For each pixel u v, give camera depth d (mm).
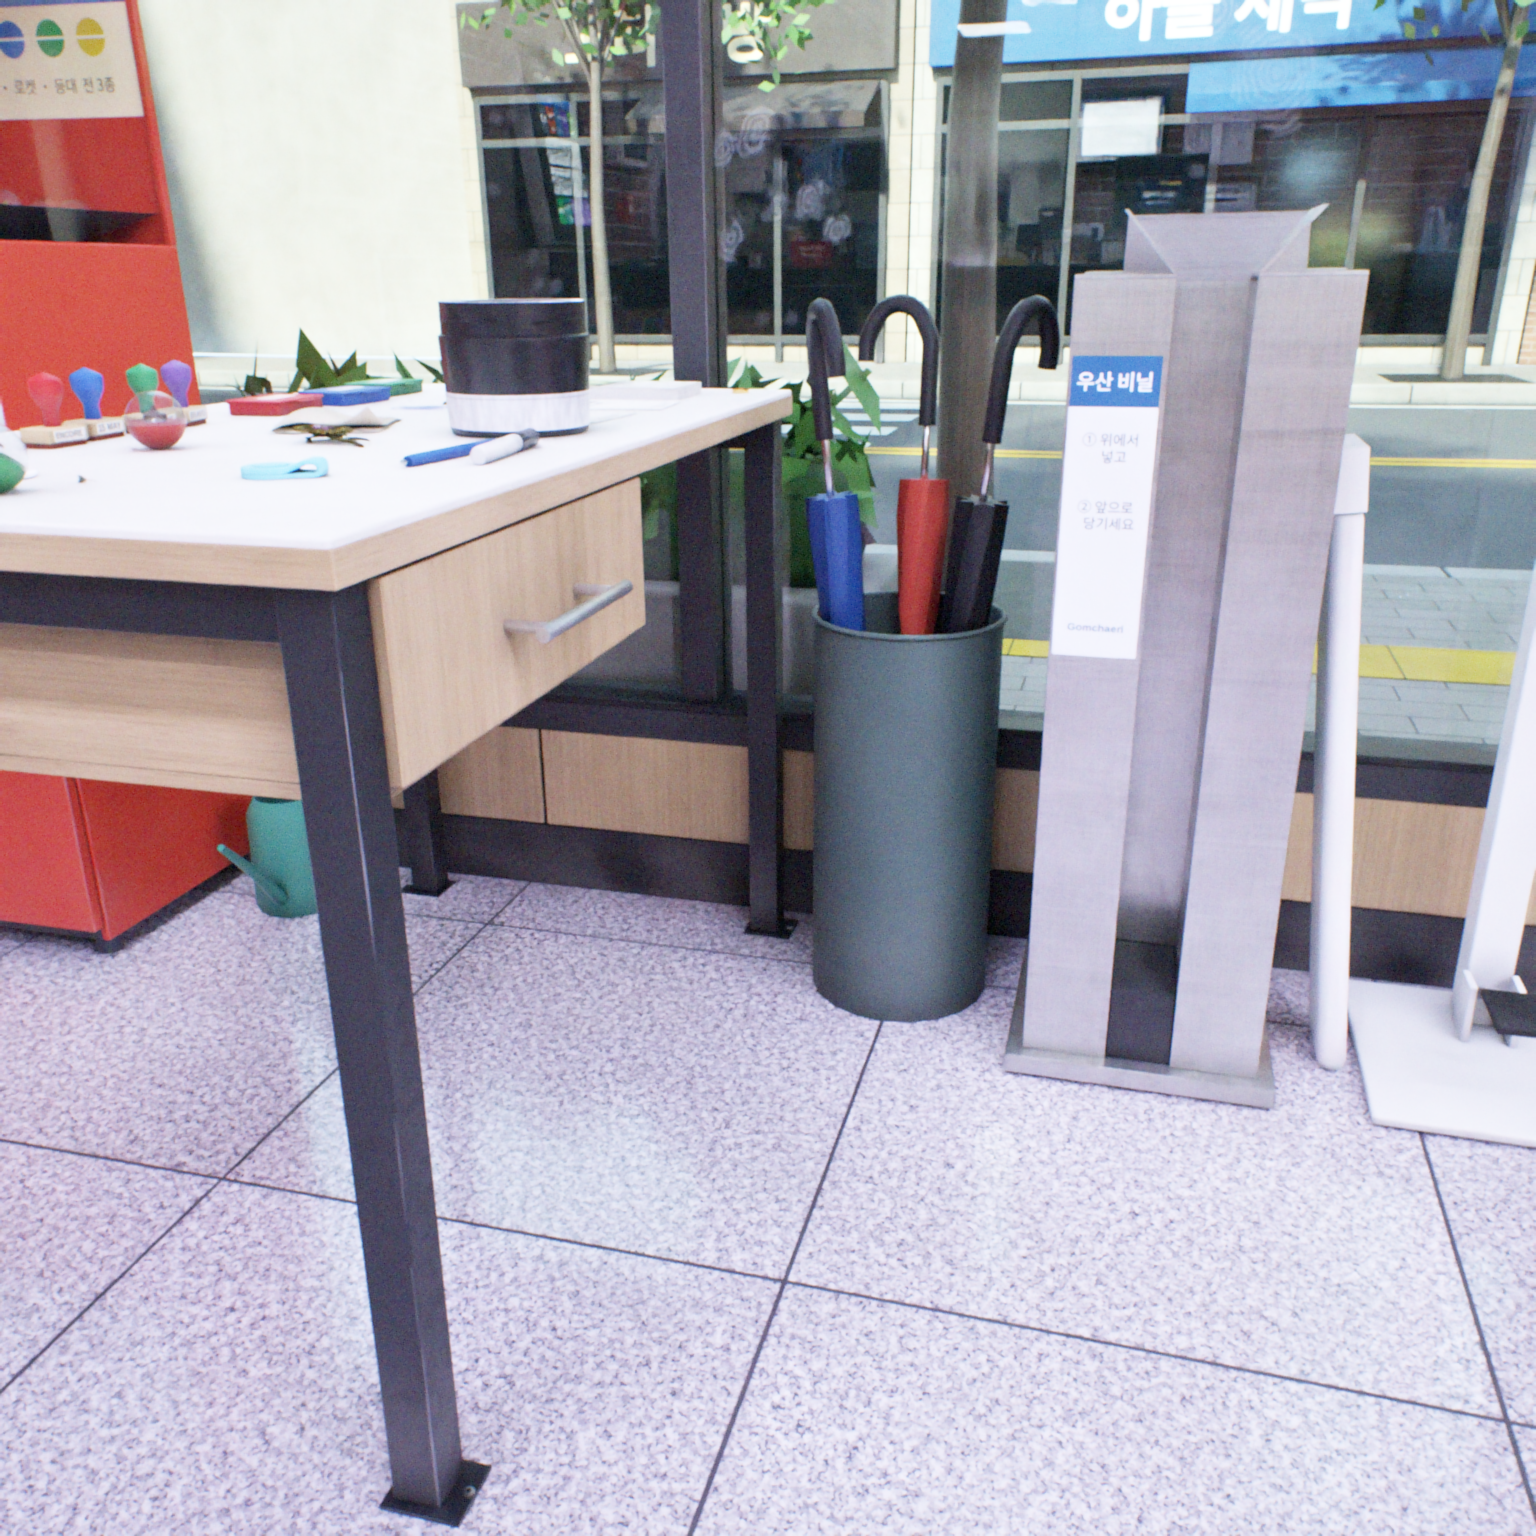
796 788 1937
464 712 947
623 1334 1213
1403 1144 1468
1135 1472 1072
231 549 788
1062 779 1473
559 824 2065
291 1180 1423
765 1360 1182
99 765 934
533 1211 1371
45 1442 1112
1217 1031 1525
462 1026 1709
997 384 1462
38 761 947
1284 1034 1678
